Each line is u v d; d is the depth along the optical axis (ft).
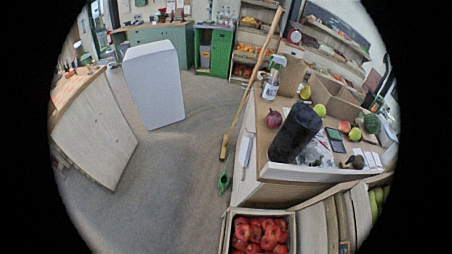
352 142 1.778
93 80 2.045
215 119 5.677
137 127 4.900
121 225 2.545
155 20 6.588
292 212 1.522
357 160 1.334
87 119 2.088
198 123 5.424
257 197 1.854
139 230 2.622
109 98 2.753
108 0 4.971
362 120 2.225
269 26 5.978
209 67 7.900
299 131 0.969
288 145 1.119
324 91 2.042
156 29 6.320
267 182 1.362
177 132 5.003
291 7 5.624
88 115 2.107
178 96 4.555
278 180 1.296
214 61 7.138
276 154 1.291
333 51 5.886
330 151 1.583
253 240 1.440
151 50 3.218
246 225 1.442
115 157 3.229
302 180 1.258
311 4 5.089
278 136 1.236
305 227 1.284
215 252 2.616
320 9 5.092
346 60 5.987
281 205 2.178
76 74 2.027
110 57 7.620
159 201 3.294
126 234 2.428
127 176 3.558
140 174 3.704
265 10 6.125
